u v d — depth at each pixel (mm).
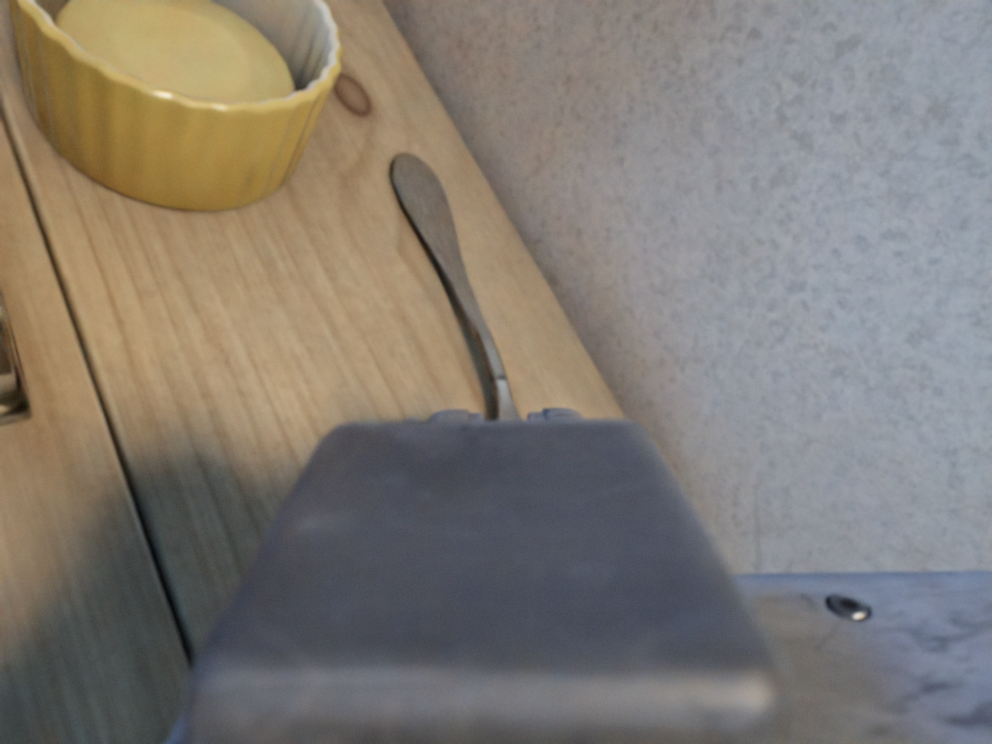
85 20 204
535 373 251
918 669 61
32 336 178
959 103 169
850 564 217
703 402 247
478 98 305
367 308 231
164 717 151
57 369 177
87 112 185
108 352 185
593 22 248
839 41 186
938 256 179
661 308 252
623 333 269
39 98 193
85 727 144
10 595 149
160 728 150
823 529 222
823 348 209
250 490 184
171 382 188
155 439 179
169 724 151
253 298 213
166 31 216
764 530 239
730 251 226
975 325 176
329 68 210
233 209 226
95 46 200
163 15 218
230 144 196
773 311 218
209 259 213
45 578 153
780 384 222
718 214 226
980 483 183
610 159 255
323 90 207
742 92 211
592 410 255
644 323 260
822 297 205
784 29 197
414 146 283
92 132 191
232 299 210
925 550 198
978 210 170
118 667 151
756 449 234
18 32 183
